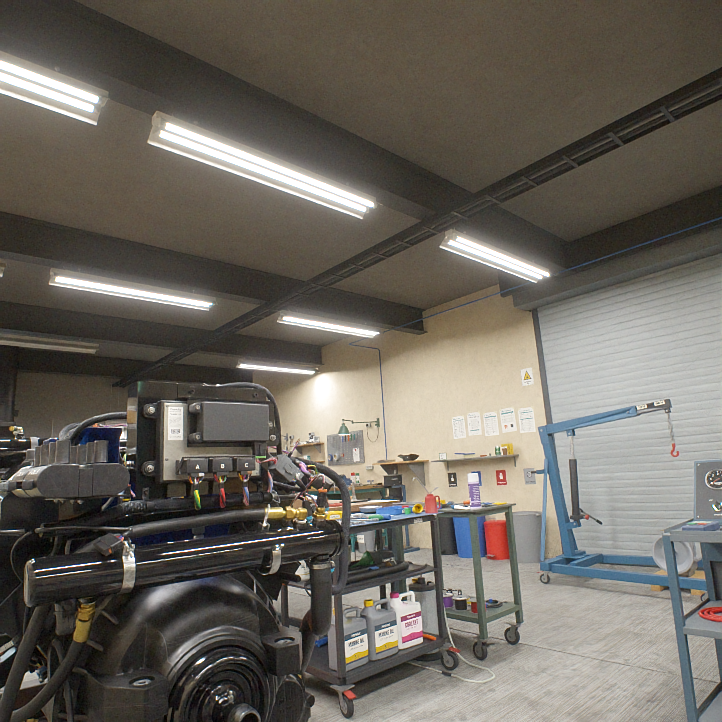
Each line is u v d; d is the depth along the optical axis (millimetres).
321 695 2588
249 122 3086
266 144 3086
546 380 6048
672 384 5030
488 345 6820
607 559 4882
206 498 1061
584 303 5795
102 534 999
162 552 930
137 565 890
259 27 2663
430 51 2895
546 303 6067
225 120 2971
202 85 2911
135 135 3442
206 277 5496
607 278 5329
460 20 2693
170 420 1032
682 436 4921
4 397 7595
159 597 1018
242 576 1219
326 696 2573
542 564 4677
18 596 1004
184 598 1018
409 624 2760
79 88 2401
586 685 2483
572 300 5910
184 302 5320
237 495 1108
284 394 10353
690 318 4962
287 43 2779
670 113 2877
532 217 4984
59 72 2413
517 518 5780
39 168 3711
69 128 3317
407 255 5716
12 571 1009
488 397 6743
